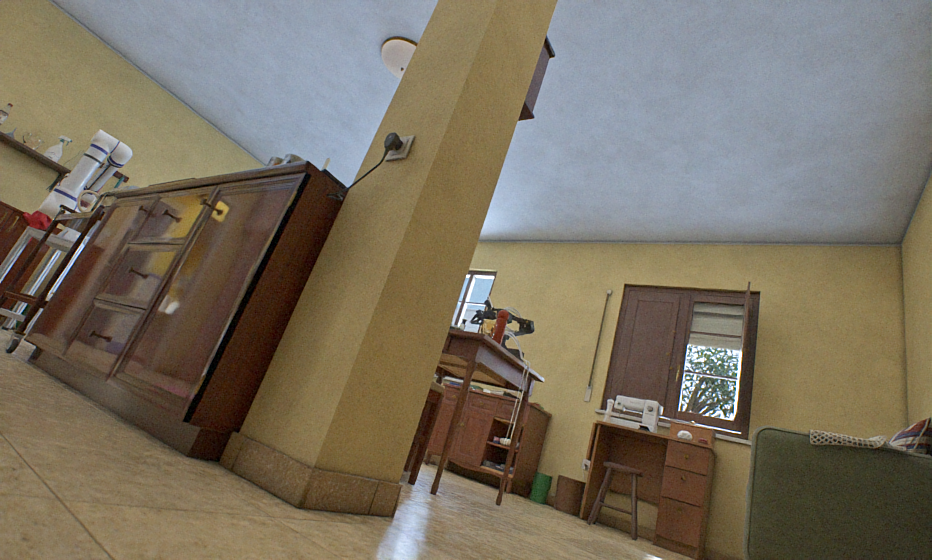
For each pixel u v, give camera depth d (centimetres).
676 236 454.1
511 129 159.2
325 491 99.3
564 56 301.3
